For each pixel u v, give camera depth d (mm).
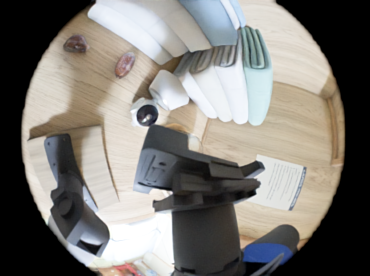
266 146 342
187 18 82
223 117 402
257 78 144
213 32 95
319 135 148
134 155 242
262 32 147
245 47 149
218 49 197
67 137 91
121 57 134
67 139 91
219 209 53
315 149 162
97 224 55
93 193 141
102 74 133
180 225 51
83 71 96
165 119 305
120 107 189
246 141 402
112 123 182
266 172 312
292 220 129
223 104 310
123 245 749
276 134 323
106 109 165
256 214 271
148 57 202
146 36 132
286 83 303
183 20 85
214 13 58
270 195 267
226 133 466
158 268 956
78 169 114
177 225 52
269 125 351
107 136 178
